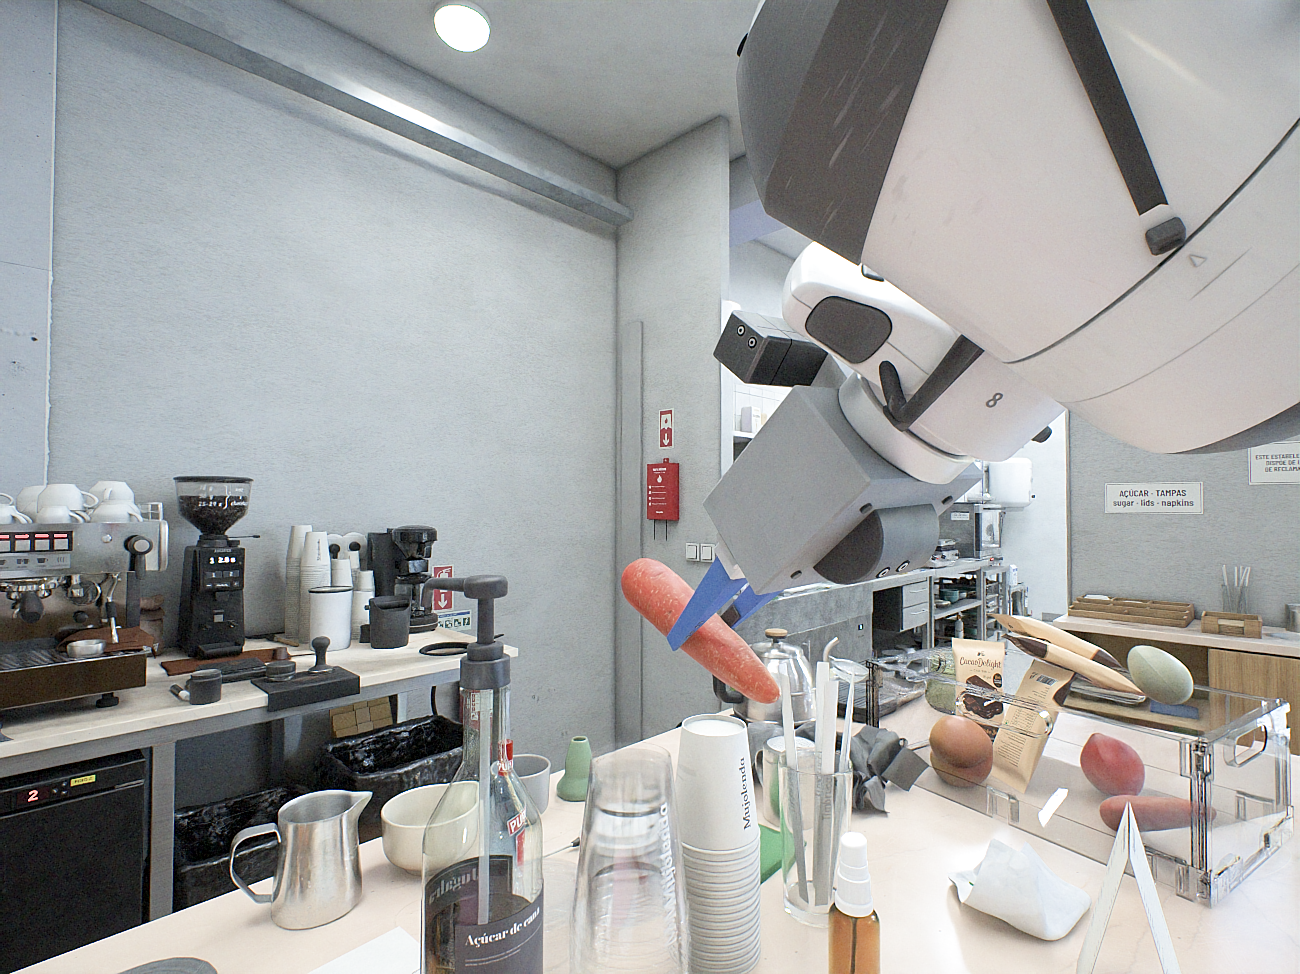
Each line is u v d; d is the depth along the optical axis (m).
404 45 2.493
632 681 3.243
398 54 2.543
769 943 0.564
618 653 3.348
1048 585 7.596
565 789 0.838
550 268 3.100
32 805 1.237
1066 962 0.541
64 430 1.852
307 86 2.200
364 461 2.457
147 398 1.988
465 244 2.776
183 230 2.060
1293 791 0.867
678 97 2.808
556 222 3.130
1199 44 0.125
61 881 1.264
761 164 0.171
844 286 0.258
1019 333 0.166
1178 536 2.421
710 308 2.954
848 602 3.735
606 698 3.318
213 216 2.119
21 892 1.224
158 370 2.009
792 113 0.151
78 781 1.284
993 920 0.596
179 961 0.538
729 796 0.530
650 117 2.953
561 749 3.107
